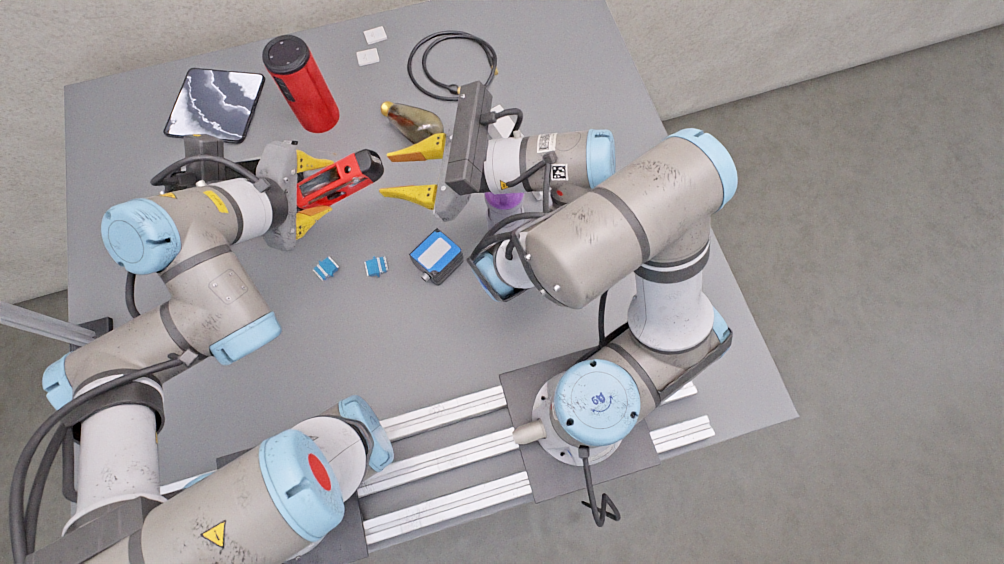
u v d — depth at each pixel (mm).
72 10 950
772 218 1774
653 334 562
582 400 561
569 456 717
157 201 458
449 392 806
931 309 1661
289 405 805
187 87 997
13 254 1504
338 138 961
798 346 1630
